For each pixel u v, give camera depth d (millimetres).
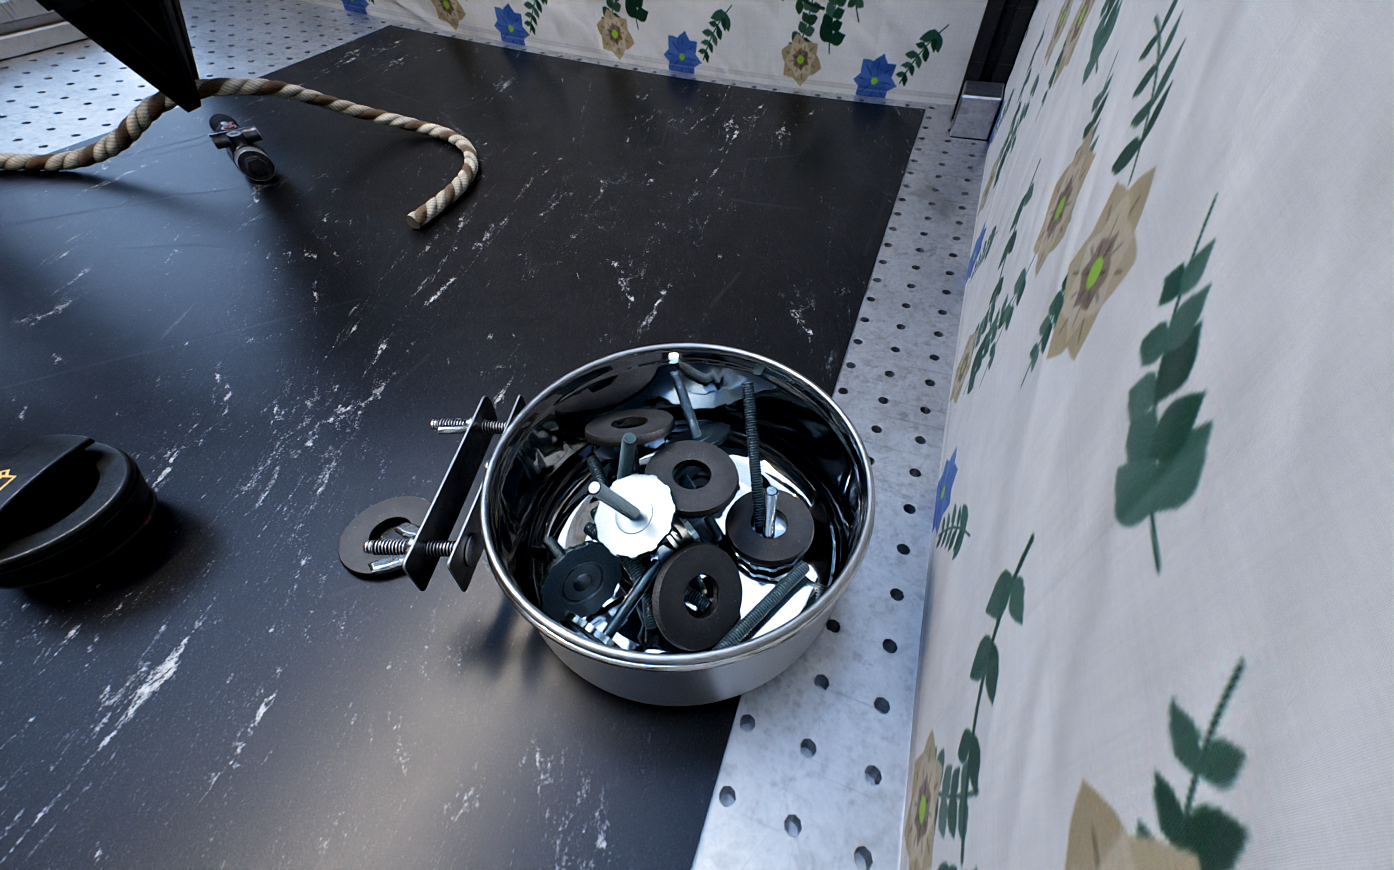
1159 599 97
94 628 270
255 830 221
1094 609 116
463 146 559
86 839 222
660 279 445
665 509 250
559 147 588
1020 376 213
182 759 236
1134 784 93
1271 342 89
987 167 538
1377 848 58
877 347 397
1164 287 125
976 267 412
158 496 313
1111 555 115
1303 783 66
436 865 213
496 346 392
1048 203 252
